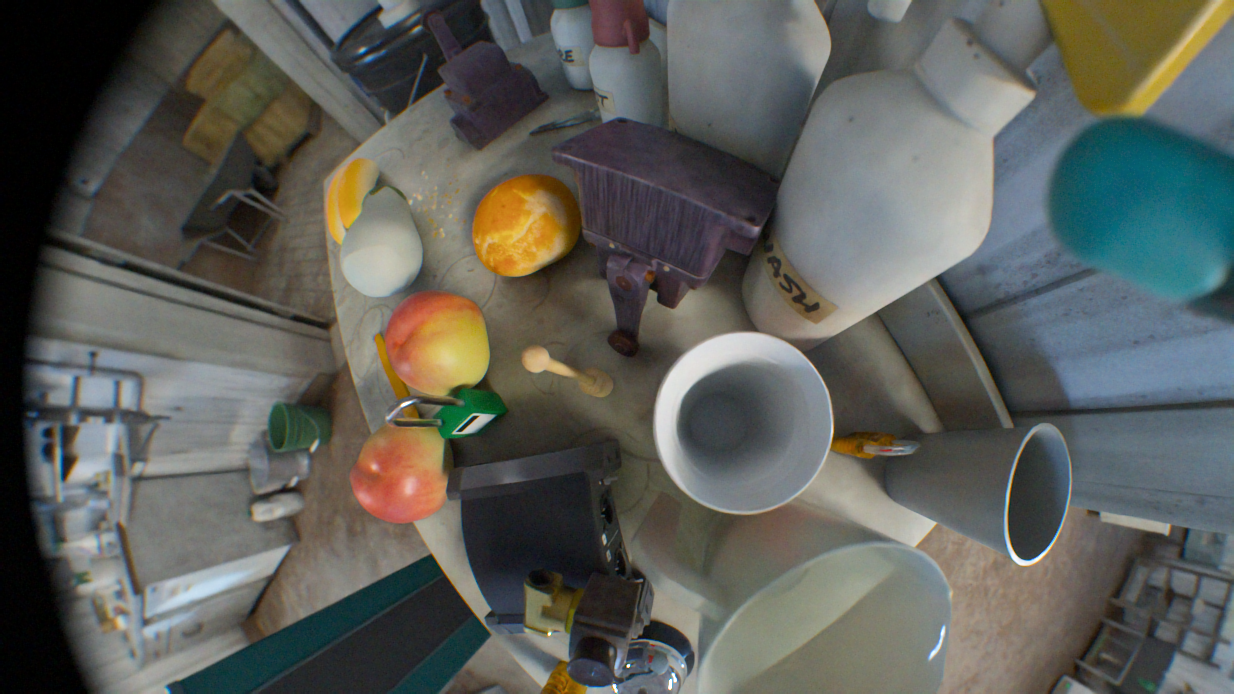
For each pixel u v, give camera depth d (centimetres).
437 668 28.1
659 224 12.8
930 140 5.7
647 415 22.1
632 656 17.4
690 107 12.0
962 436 17.1
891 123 6.1
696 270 14.8
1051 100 5.8
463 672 87.9
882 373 24.5
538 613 12.2
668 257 14.6
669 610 21.0
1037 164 8.4
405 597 32.7
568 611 12.5
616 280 15.2
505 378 21.1
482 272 21.4
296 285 88.1
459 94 17.0
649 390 22.3
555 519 15.8
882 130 6.3
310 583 77.0
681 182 11.5
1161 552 130.9
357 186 16.5
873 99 6.1
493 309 21.3
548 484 16.4
